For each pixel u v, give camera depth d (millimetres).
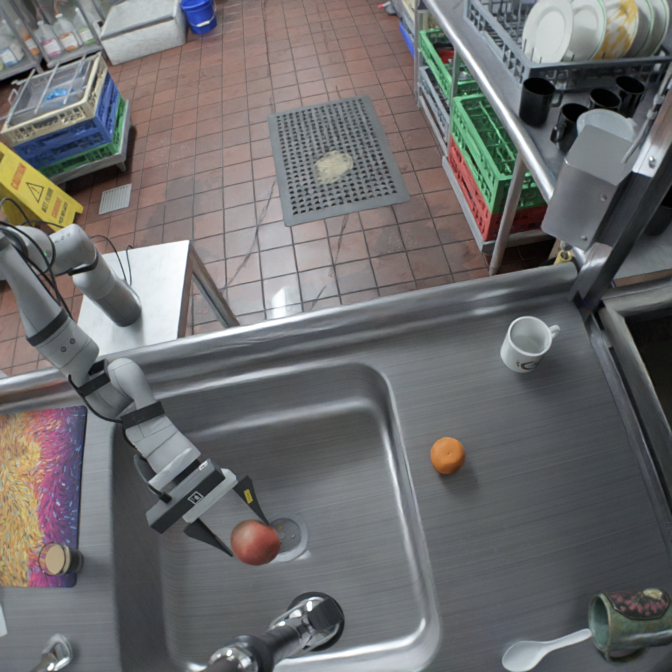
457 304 878
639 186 596
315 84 2686
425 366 876
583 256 880
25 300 592
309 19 3099
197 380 907
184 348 868
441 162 2283
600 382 827
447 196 2177
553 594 677
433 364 876
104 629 708
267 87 2724
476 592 694
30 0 2978
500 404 829
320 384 967
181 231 2241
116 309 1122
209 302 1530
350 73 2709
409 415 837
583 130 659
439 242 2061
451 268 1993
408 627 859
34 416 903
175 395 900
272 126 2523
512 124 1063
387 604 885
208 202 2311
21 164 2003
